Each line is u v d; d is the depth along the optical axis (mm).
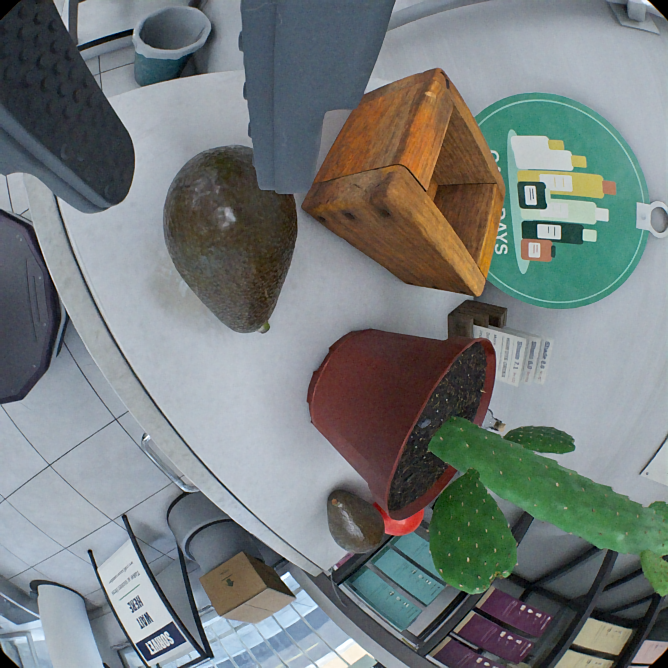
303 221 188
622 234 180
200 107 119
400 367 172
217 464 190
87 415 729
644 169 128
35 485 558
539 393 391
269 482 228
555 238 239
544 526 471
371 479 156
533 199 233
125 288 126
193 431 172
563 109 152
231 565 762
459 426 180
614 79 90
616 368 259
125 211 114
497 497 579
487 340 180
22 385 401
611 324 249
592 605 157
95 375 737
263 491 226
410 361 173
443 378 158
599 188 175
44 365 448
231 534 926
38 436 586
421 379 149
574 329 300
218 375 176
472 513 109
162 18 327
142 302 134
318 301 215
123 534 851
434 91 126
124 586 605
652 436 216
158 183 121
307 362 223
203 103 119
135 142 104
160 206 127
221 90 121
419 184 136
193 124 121
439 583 366
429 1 143
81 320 114
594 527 77
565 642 125
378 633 283
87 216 101
